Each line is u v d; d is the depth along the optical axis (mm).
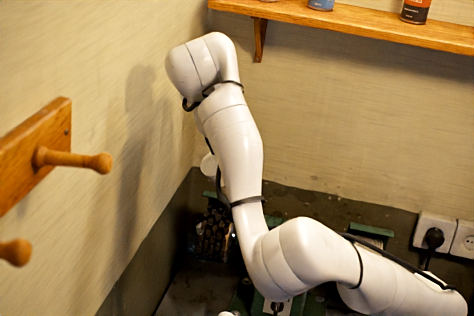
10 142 678
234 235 1529
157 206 1405
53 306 936
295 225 867
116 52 974
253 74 1536
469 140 1496
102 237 1088
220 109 937
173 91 1334
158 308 1554
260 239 901
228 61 958
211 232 1489
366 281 947
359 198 1612
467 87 1449
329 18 1292
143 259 1382
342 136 1554
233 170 922
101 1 879
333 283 1727
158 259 1516
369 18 1335
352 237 989
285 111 1557
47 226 858
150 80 1166
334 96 1518
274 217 1517
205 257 1515
